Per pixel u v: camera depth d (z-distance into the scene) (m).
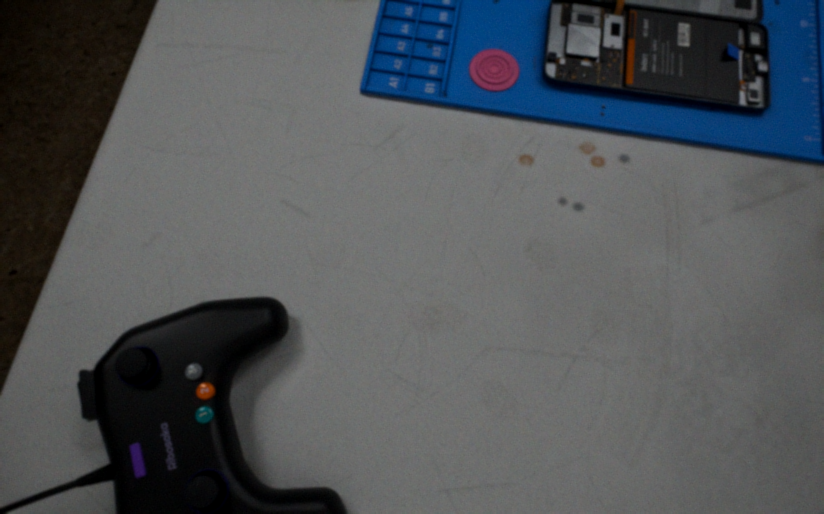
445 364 0.360
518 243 0.384
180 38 0.430
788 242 0.386
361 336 0.365
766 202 0.394
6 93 1.129
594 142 0.407
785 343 0.365
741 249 0.384
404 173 0.399
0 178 1.076
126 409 0.316
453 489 0.338
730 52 0.415
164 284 0.374
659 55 0.418
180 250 0.381
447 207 0.391
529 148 0.405
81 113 1.118
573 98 0.415
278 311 0.348
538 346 0.364
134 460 0.307
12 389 0.353
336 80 0.420
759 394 0.356
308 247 0.382
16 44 1.163
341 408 0.351
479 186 0.396
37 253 1.033
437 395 0.354
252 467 0.341
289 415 0.350
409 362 0.360
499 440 0.347
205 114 0.411
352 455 0.343
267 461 0.342
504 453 0.344
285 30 0.433
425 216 0.389
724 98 0.408
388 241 0.384
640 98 0.415
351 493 0.337
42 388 0.354
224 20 0.435
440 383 0.356
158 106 0.413
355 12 0.438
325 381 0.356
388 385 0.356
